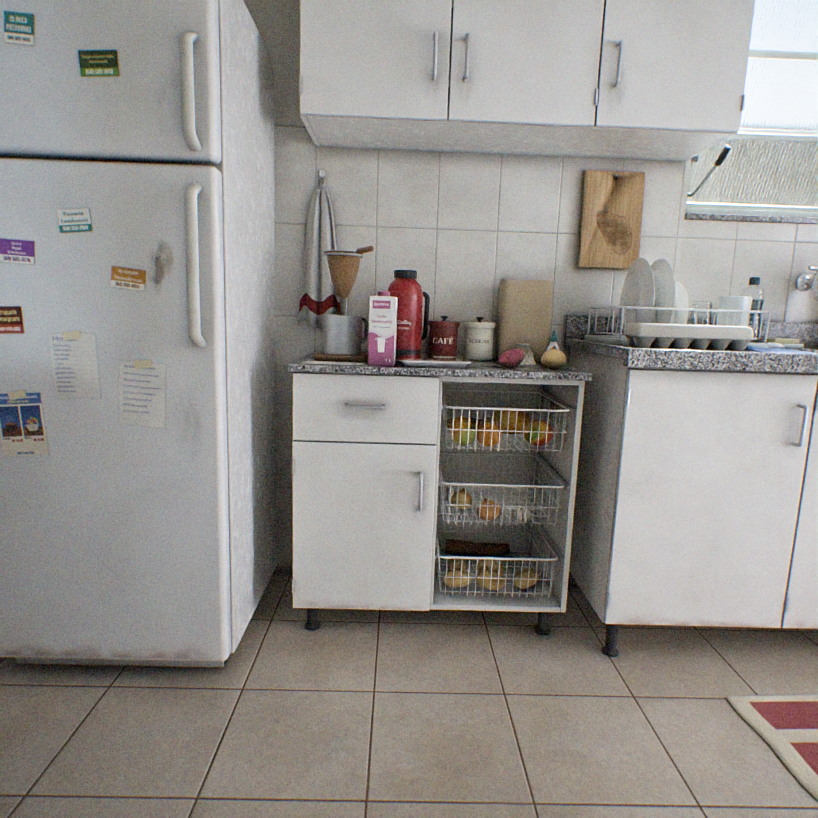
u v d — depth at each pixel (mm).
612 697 1464
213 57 1220
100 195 1256
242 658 1575
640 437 1490
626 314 1774
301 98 1541
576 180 1888
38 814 1077
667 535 1536
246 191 1495
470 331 1842
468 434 1616
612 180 1871
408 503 1619
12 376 1318
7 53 1206
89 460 1353
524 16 1516
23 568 1395
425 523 1629
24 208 1258
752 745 1314
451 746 1280
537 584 1836
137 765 1199
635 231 1891
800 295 1962
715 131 1581
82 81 1217
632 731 1346
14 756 1211
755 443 1498
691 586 1562
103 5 1194
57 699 1389
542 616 1737
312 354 1886
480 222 1906
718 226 1920
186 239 1232
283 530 2072
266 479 1825
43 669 1500
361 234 1906
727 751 1293
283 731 1309
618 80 1516
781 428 1492
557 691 1480
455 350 1860
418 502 1589
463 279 1935
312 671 1529
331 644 1655
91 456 1352
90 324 1301
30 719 1320
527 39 1525
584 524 1766
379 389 1564
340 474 1601
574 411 1609
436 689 1472
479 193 1890
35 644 1428
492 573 1737
